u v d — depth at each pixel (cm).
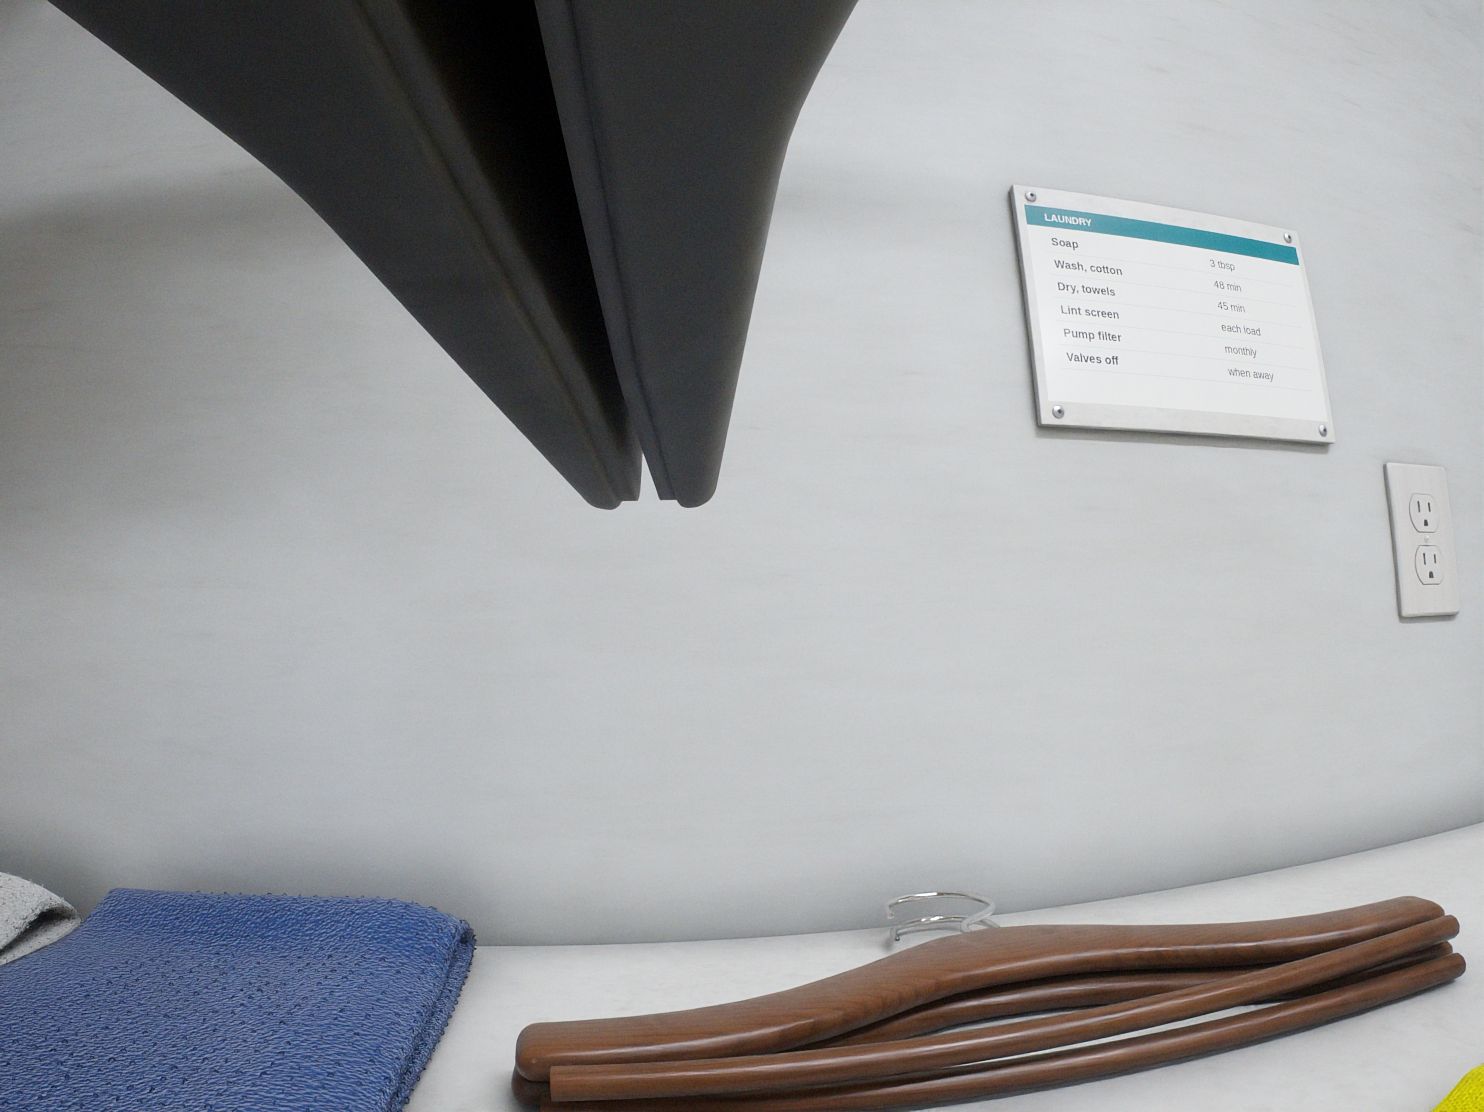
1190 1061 26.0
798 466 48.6
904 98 52.1
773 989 37.2
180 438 44.4
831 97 51.4
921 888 47.1
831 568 48.3
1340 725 51.7
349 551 45.1
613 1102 24.2
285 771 43.5
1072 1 55.0
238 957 33.2
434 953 35.9
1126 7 55.7
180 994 28.1
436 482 46.0
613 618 46.5
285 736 43.6
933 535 49.2
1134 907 45.7
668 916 45.3
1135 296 51.8
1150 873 48.9
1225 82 56.1
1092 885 48.4
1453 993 26.3
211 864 42.3
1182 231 52.9
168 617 43.4
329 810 43.6
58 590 42.5
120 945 32.0
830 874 46.6
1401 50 60.4
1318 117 57.2
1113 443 51.3
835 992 29.5
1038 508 50.2
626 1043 25.6
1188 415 51.5
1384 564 53.4
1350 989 26.9
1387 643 52.8
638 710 46.2
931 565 49.0
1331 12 59.4
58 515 42.9
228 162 46.2
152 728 42.6
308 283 46.2
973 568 49.3
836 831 46.9
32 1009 23.5
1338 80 58.2
